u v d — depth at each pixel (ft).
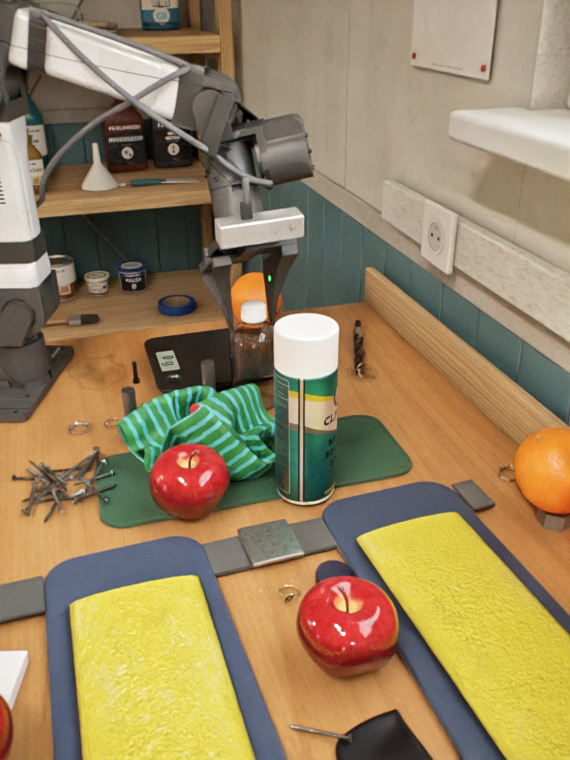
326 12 4.373
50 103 7.416
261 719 1.758
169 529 2.415
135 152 7.258
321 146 4.780
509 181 2.844
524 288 2.719
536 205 2.704
